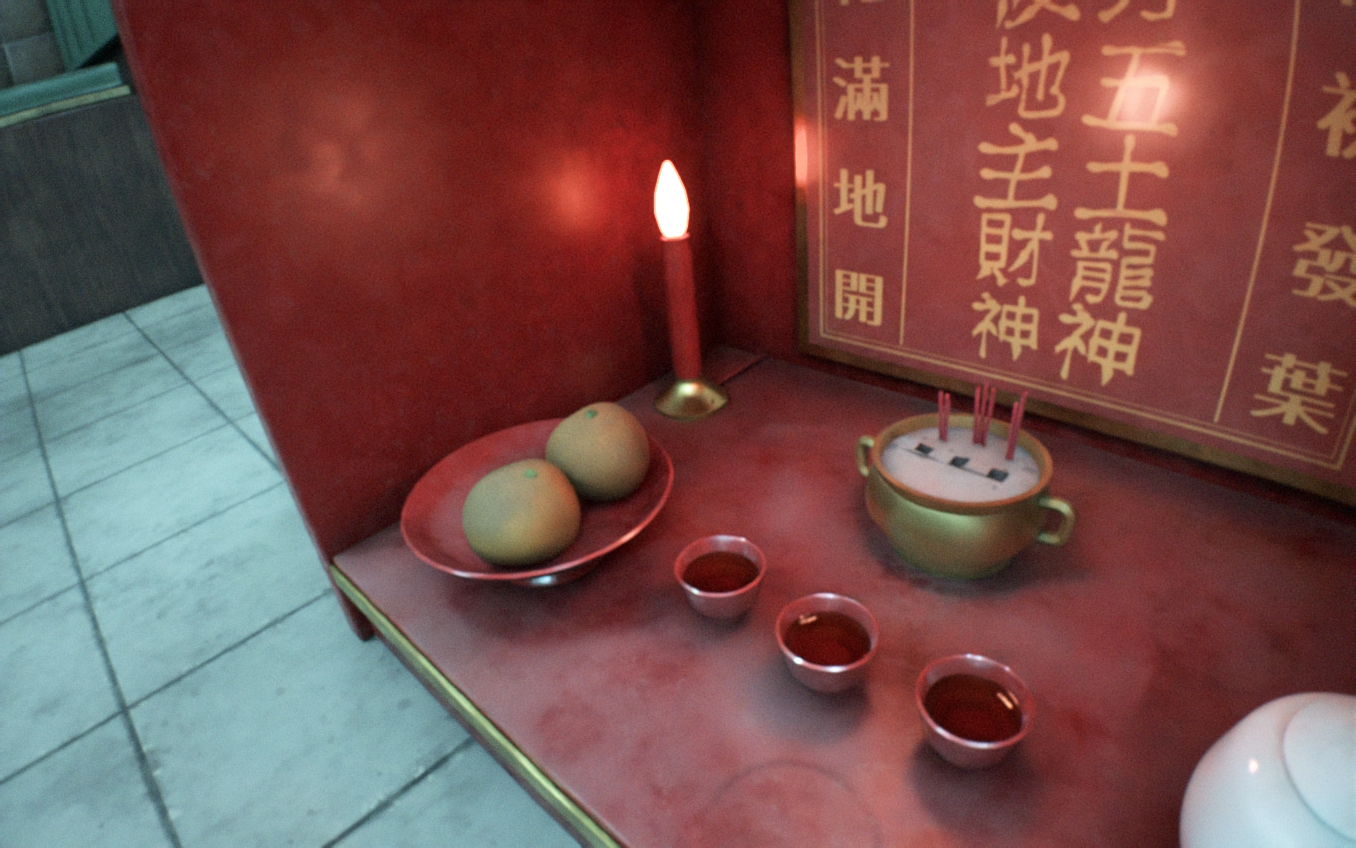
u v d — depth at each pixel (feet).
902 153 1.492
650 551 1.384
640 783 0.961
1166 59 1.081
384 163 1.335
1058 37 1.185
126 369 3.410
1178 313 1.236
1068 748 0.918
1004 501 1.104
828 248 1.724
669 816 0.914
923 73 1.386
